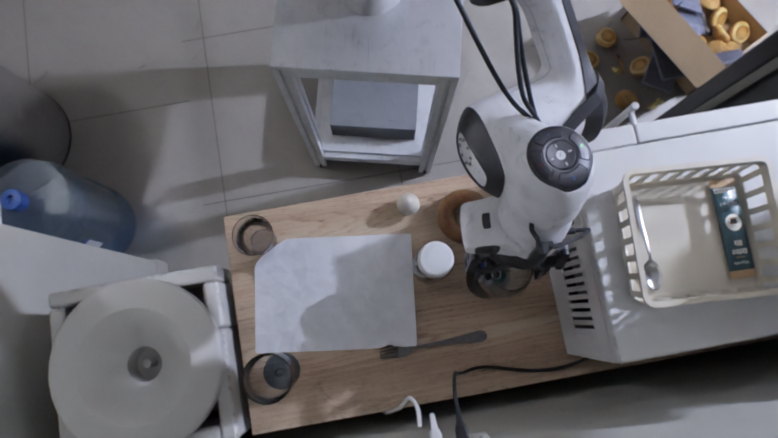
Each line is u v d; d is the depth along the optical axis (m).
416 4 1.234
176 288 1.049
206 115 2.065
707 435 0.693
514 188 0.644
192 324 1.035
